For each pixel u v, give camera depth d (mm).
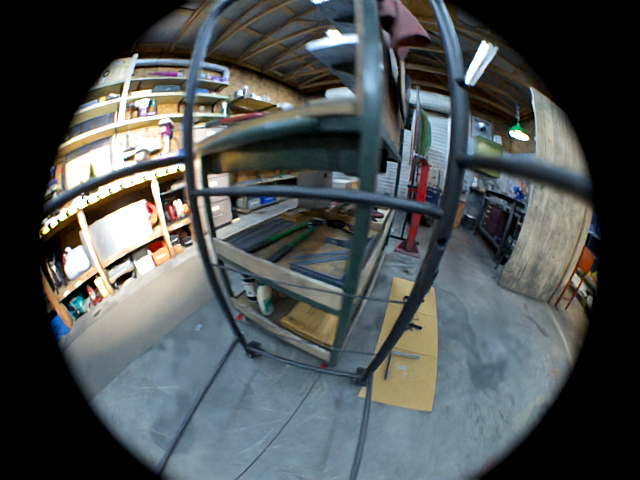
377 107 174
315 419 413
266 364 617
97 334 308
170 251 1227
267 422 380
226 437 276
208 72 1099
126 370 294
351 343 746
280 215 891
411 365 601
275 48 1355
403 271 1294
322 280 424
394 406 438
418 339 728
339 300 358
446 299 983
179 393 366
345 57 192
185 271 1119
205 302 884
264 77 1954
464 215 2555
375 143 201
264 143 330
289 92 2644
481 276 1203
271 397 481
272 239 610
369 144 206
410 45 149
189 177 260
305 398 495
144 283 894
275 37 1080
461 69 77
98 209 656
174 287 938
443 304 944
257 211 2550
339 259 539
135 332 515
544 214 531
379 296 1046
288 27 907
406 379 541
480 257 1554
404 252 1561
